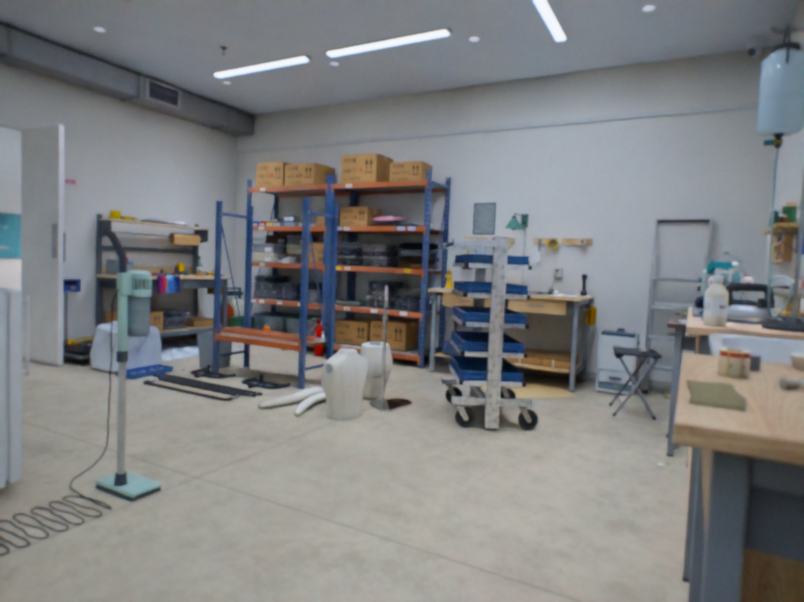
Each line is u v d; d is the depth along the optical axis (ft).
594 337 16.419
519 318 11.038
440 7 12.708
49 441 9.338
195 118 20.591
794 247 10.312
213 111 20.856
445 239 18.619
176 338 21.070
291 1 12.708
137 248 19.146
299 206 21.735
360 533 6.583
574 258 16.633
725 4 12.037
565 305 14.789
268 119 22.380
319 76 17.756
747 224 14.447
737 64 14.446
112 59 16.966
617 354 12.268
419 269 17.313
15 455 7.280
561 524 7.029
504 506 7.496
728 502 1.920
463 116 18.241
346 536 6.497
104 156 18.099
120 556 5.871
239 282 23.450
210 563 5.806
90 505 7.030
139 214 19.369
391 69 16.859
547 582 5.705
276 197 22.087
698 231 15.003
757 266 14.367
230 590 5.348
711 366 3.122
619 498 7.919
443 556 6.136
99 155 17.947
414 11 12.960
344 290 20.802
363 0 12.520
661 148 15.384
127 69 17.827
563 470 8.947
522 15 12.942
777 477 1.861
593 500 7.813
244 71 17.279
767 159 14.190
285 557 5.983
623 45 14.406
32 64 15.351
